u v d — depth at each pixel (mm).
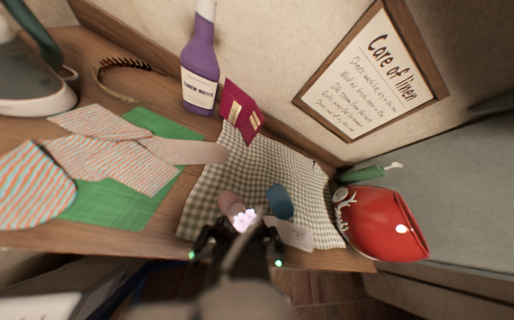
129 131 223
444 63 289
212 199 268
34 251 434
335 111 424
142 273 506
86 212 172
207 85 288
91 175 186
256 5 259
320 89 372
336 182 616
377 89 349
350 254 413
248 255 114
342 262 377
